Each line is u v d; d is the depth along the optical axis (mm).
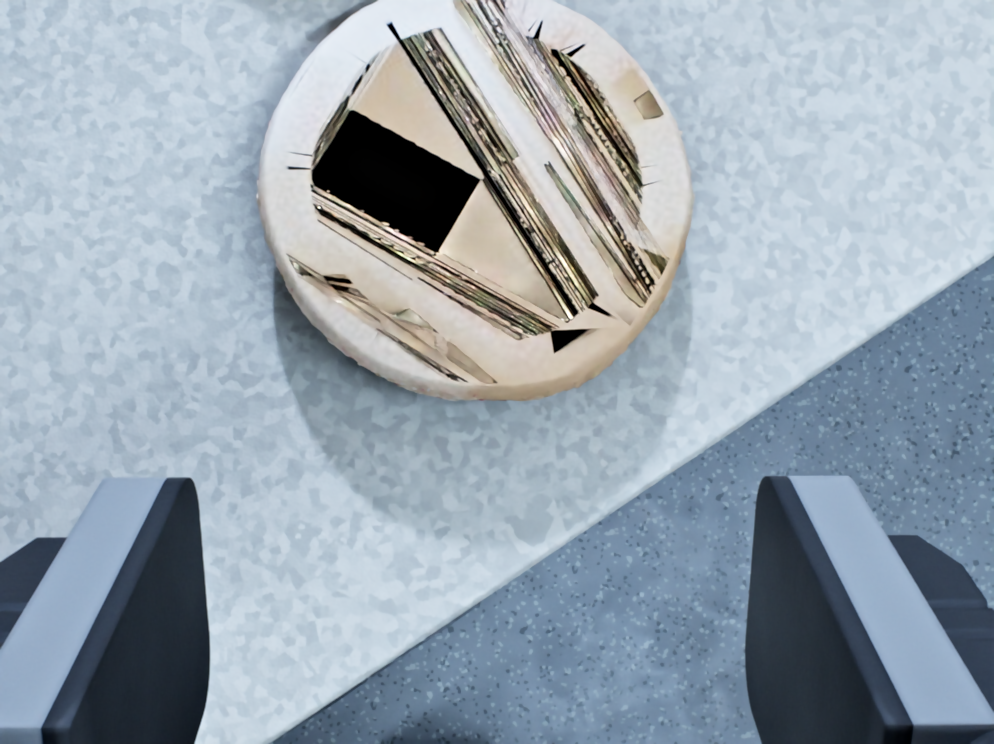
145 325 246
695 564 1149
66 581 94
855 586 93
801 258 252
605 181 237
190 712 111
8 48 253
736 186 254
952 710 80
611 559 1147
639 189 237
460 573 241
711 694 1134
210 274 248
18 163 250
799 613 100
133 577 94
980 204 255
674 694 1133
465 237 234
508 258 234
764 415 1170
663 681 1134
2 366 244
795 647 101
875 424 1172
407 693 1125
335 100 238
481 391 230
